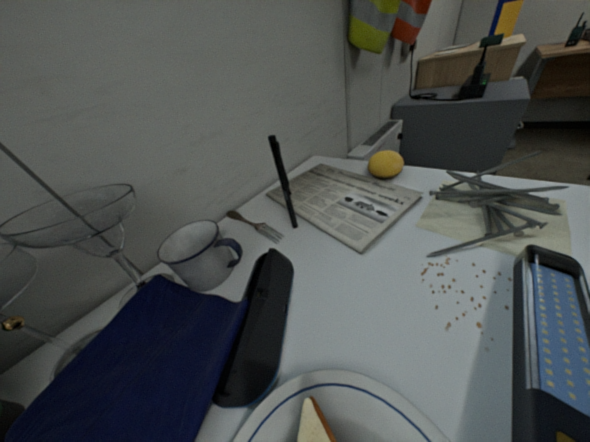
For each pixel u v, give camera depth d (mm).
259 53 441
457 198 369
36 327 285
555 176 1433
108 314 307
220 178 446
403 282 260
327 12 569
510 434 150
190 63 346
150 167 340
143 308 284
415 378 184
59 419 191
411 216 355
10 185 238
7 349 269
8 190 238
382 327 223
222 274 306
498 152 984
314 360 210
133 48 288
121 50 279
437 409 167
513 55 1081
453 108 995
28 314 276
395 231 333
